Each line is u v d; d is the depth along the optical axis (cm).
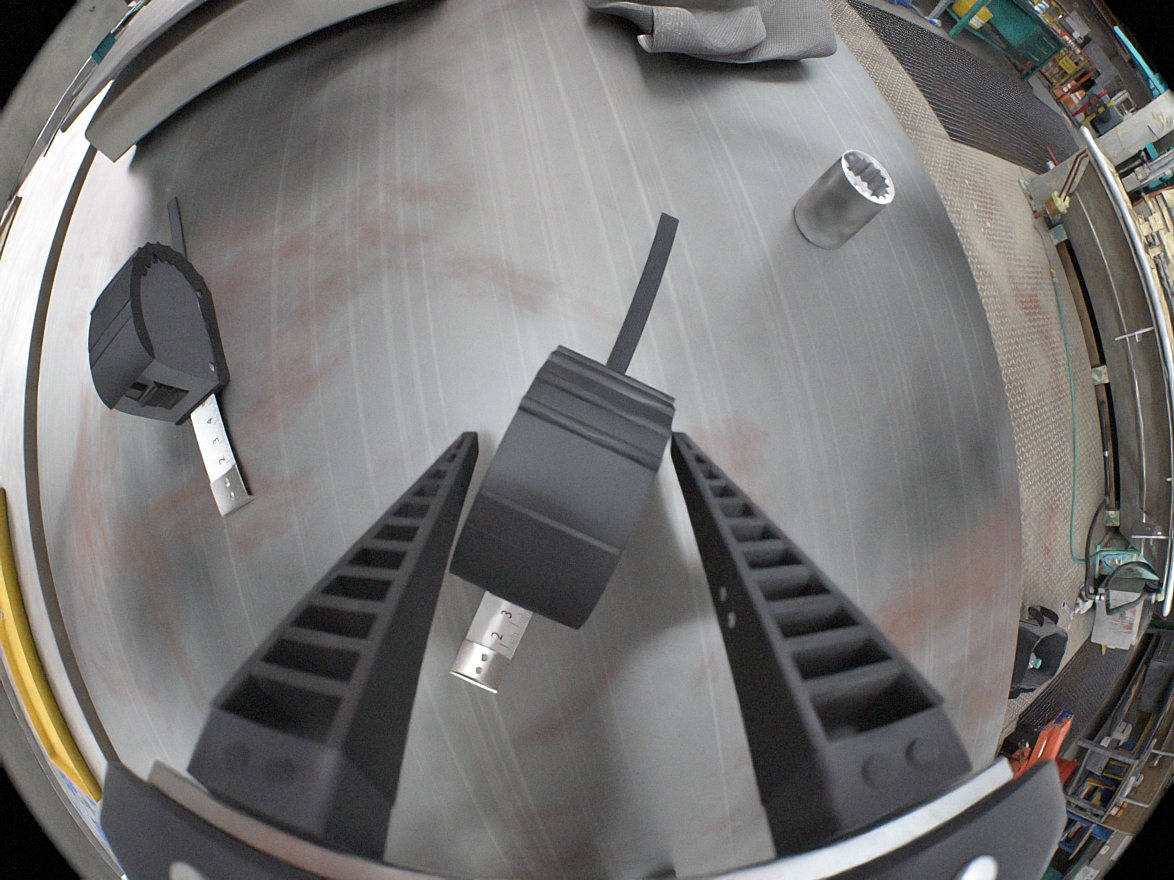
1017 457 114.3
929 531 18.8
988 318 117.3
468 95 18.8
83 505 15.4
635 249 18.7
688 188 19.1
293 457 17.0
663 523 17.9
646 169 19.0
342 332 17.6
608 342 18.3
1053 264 126.0
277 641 5.3
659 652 17.5
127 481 16.0
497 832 16.2
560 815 16.6
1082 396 121.5
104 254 16.6
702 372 18.5
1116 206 53.1
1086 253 101.4
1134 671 122.6
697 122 19.5
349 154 18.2
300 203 17.8
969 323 19.9
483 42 19.2
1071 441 118.5
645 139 19.2
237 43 14.2
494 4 19.6
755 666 6.2
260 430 17.0
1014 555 19.2
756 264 19.0
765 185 19.4
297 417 17.2
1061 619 112.9
